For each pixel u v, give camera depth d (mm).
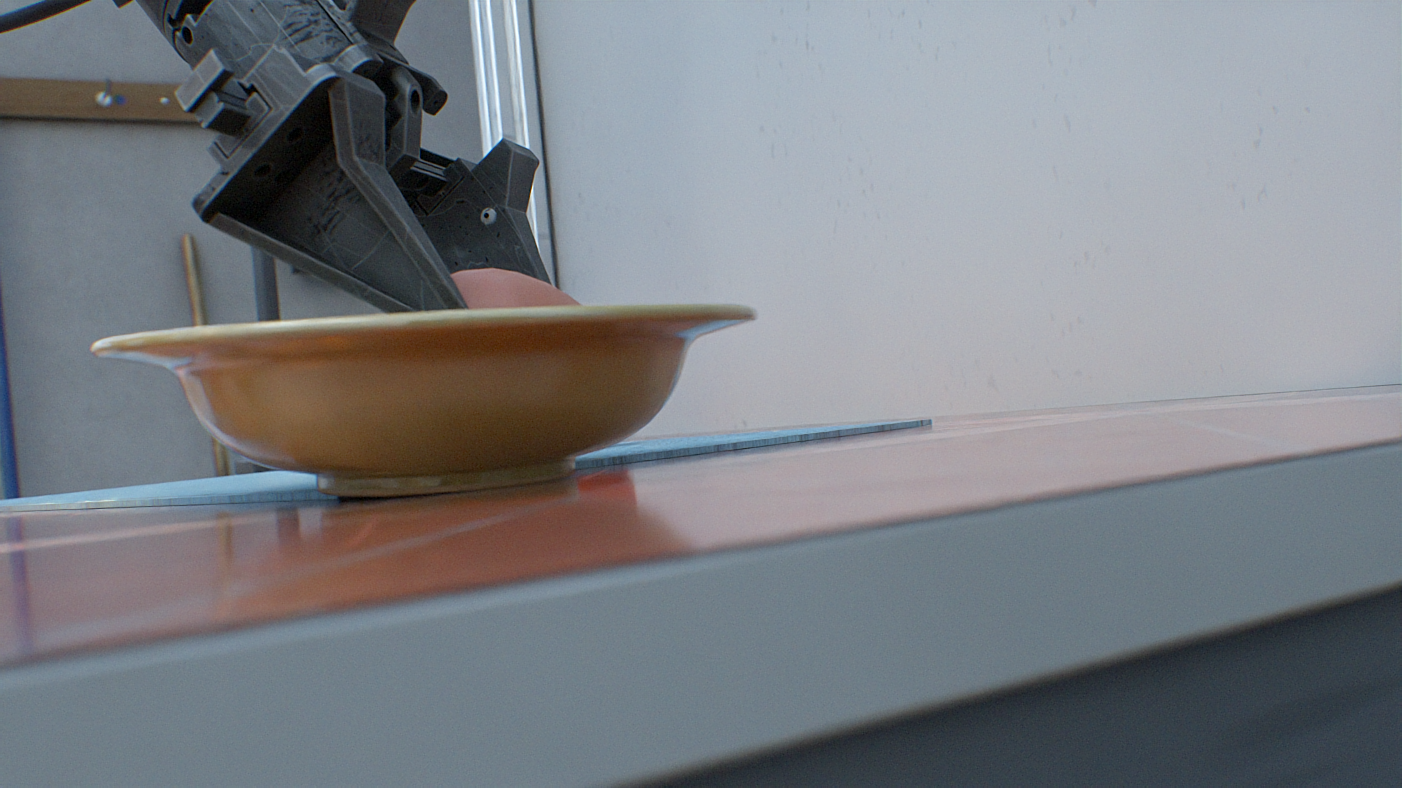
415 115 464
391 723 150
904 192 840
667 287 1095
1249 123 644
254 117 398
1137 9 692
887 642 188
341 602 152
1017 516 202
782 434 618
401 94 459
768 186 969
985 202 783
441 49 2836
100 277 2468
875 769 198
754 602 176
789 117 942
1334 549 242
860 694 185
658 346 403
